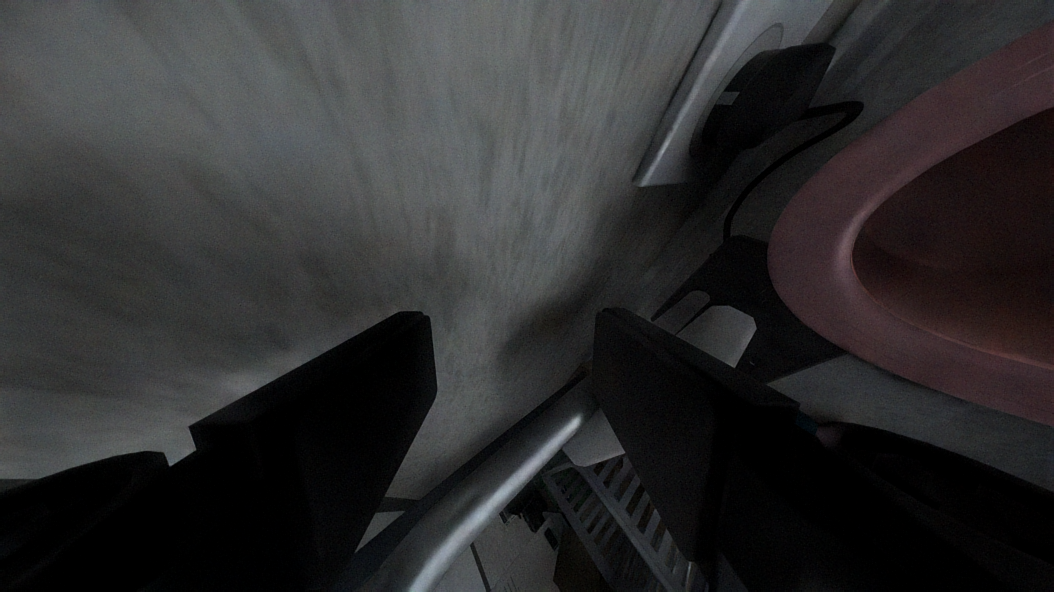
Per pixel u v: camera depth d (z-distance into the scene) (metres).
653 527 0.350
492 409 0.292
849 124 0.185
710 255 0.260
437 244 0.077
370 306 0.077
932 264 0.127
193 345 0.056
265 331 0.063
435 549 0.088
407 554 0.087
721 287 0.258
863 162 0.074
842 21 0.147
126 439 0.062
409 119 0.051
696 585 0.315
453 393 0.175
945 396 0.198
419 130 0.054
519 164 0.075
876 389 0.221
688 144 0.118
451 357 0.135
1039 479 0.187
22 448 0.053
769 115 0.097
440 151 0.059
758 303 0.239
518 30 0.053
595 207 0.120
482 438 0.391
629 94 0.084
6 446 0.051
